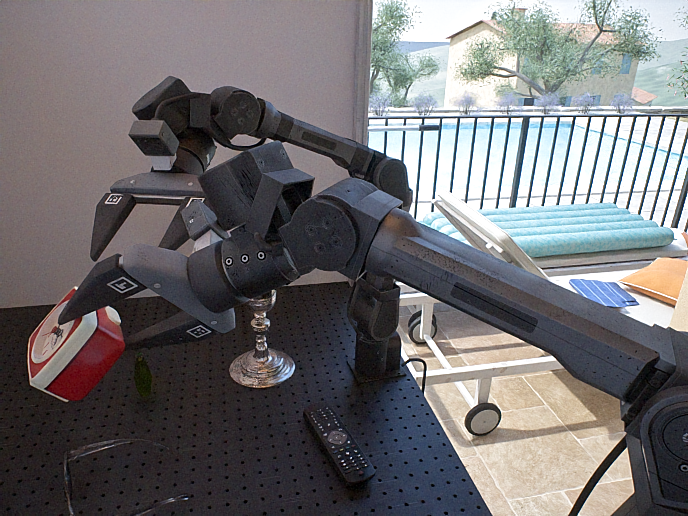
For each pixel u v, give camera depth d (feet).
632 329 1.155
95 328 1.574
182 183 2.120
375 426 2.958
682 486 1.092
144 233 4.088
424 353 8.386
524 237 8.934
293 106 3.954
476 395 6.598
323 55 3.856
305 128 2.520
